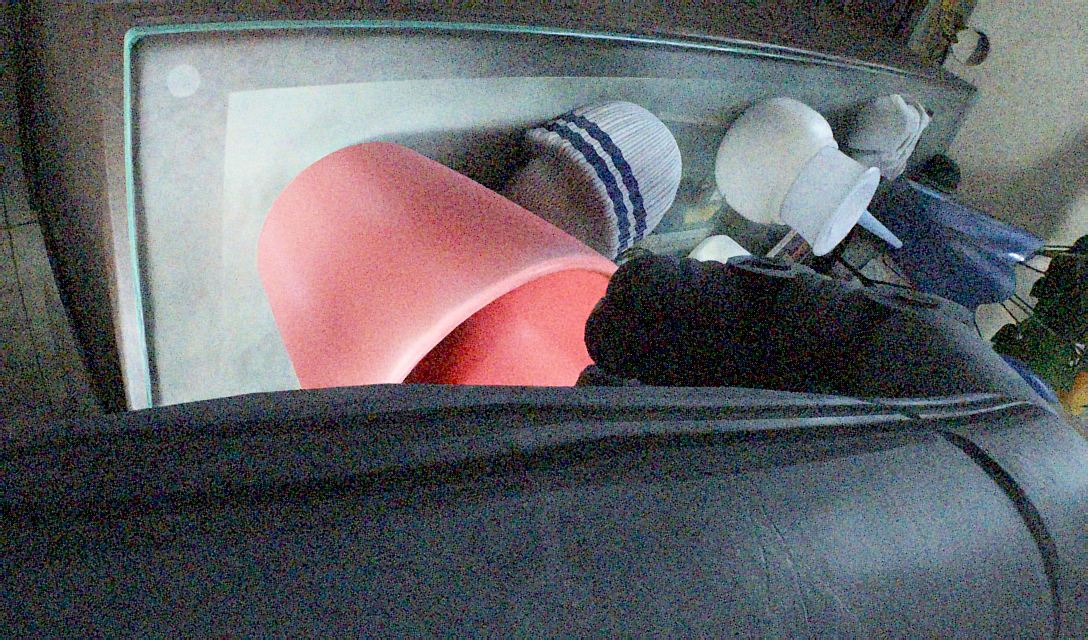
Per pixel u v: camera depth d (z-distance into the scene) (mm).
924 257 1574
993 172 1391
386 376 157
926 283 1585
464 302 158
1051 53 1214
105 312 384
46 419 1087
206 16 167
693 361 85
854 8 1197
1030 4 1216
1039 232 1341
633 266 73
